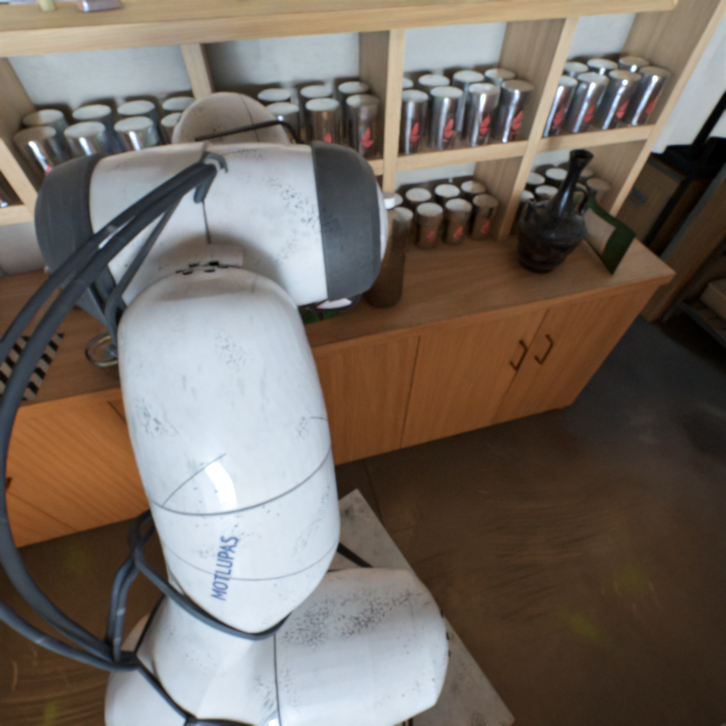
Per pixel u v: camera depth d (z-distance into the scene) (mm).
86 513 1220
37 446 932
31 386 837
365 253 253
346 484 1455
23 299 1001
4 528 175
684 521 1381
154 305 184
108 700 276
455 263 1098
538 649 1156
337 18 639
